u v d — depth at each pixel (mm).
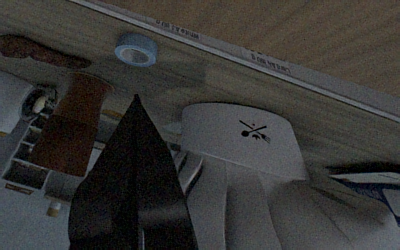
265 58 204
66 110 283
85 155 262
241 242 170
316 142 312
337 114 224
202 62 206
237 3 99
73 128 265
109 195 77
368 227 168
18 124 2191
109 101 423
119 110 465
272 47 118
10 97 425
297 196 190
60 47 264
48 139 255
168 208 71
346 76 123
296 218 174
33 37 260
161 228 70
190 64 216
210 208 199
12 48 249
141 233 97
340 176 389
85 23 202
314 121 253
